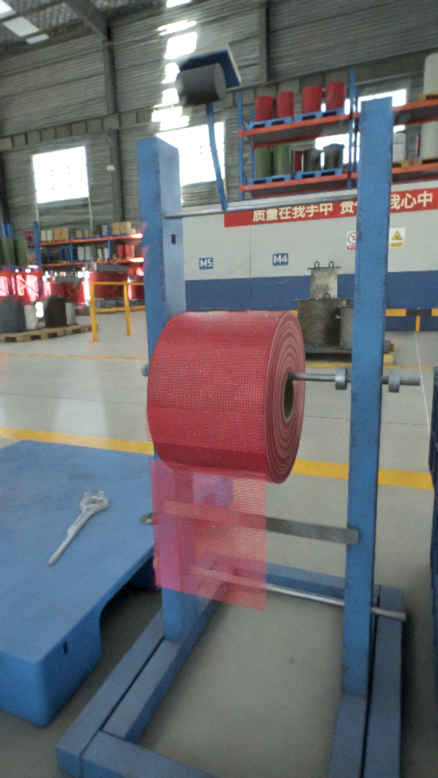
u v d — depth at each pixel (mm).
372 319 694
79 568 1083
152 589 1212
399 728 765
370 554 768
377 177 655
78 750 744
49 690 840
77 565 1096
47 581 1038
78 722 792
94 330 7793
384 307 754
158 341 772
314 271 5307
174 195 828
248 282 8905
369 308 693
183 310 885
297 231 8375
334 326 5222
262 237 8635
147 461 1760
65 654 878
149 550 1158
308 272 8443
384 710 798
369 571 774
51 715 848
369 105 641
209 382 707
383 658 909
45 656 826
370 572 774
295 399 866
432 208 7501
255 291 8888
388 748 732
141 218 805
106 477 1618
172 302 842
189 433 725
